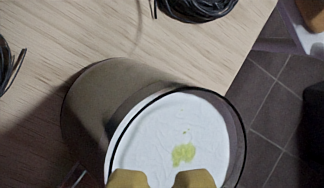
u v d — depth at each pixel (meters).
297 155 1.538
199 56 0.335
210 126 0.236
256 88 1.367
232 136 0.245
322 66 1.489
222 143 0.243
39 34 0.272
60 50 0.281
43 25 0.272
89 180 0.315
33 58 0.274
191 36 0.327
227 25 0.340
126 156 0.215
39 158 0.292
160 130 0.221
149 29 0.308
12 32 0.264
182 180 0.166
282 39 0.887
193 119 0.229
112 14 0.292
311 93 1.433
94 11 0.286
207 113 0.233
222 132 0.241
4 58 0.266
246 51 0.356
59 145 0.297
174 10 0.314
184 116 0.226
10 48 0.266
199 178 0.166
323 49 0.786
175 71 0.327
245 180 1.443
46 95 0.284
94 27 0.288
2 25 0.260
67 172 0.305
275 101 1.421
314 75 1.480
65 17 0.278
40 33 0.272
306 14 0.762
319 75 1.492
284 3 0.753
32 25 0.269
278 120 1.449
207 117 0.233
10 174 0.285
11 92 0.273
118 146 0.211
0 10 0.258
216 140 0.240
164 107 0.219
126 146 0.215
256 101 1.381
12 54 0.267
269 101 1.408
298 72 1.440
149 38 0.310
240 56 0.354
